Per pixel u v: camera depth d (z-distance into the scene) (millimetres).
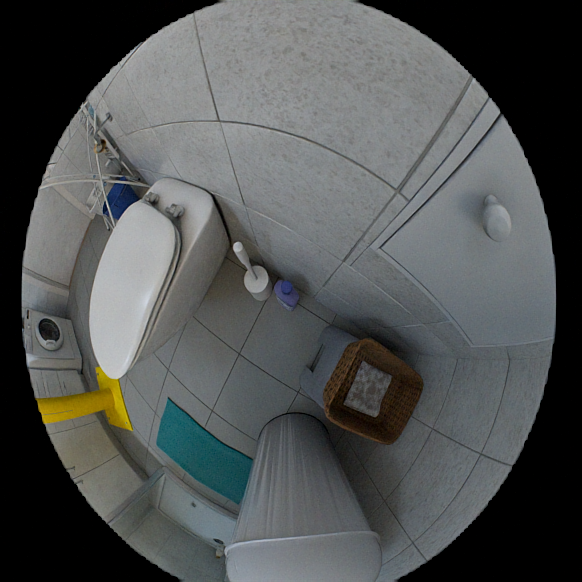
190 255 338
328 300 626
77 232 672
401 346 554
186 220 342
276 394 671
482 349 184
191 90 97
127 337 251
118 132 167
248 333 708
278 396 669
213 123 156
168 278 301
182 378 667
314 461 347
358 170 143
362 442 530
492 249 74
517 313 61
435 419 281
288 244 411
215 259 499
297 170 191
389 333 521
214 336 703
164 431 603
